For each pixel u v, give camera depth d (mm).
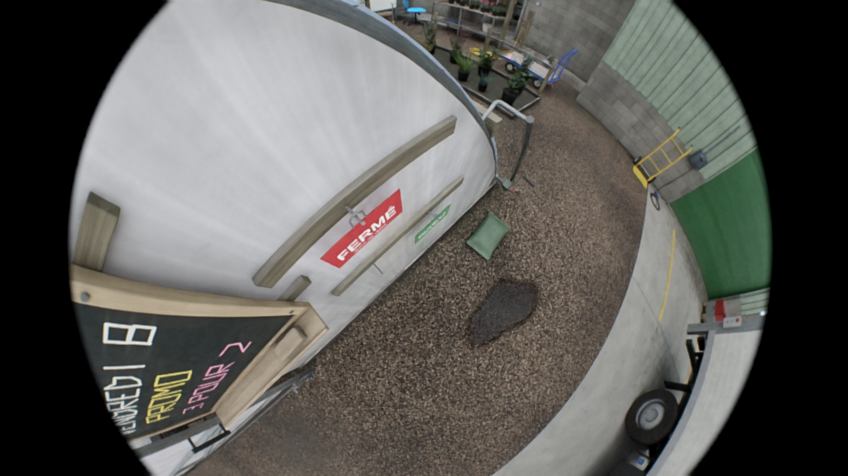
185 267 141
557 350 1333
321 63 129
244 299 255
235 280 239
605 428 1025
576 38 2011
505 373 1293
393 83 213
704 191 1038
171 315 118
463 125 451
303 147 198
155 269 97
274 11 55
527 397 1226
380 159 335
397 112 267
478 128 527
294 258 319
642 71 973
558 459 978
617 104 1731
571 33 1990
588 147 2000
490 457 1058
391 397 1235
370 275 870
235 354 305
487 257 1503
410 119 302
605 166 1929
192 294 148
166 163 70
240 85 88
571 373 1266
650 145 1646
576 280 1500
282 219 255
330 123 201
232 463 759
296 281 402
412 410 1207
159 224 88
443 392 1254
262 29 63
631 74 1160
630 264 1552
